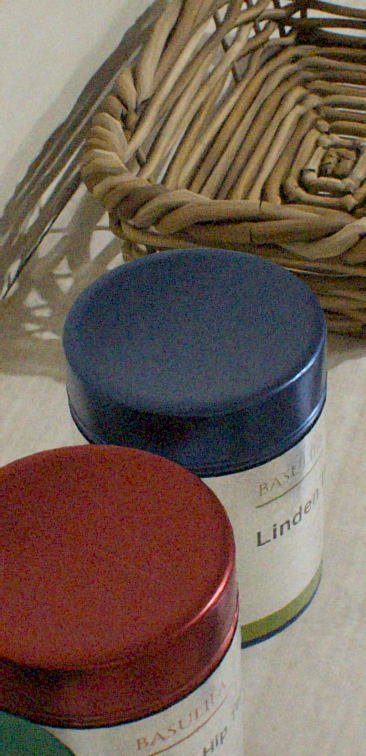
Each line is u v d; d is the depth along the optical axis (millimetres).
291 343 462
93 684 378
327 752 479
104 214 706
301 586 512
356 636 515
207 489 417
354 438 587
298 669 505
